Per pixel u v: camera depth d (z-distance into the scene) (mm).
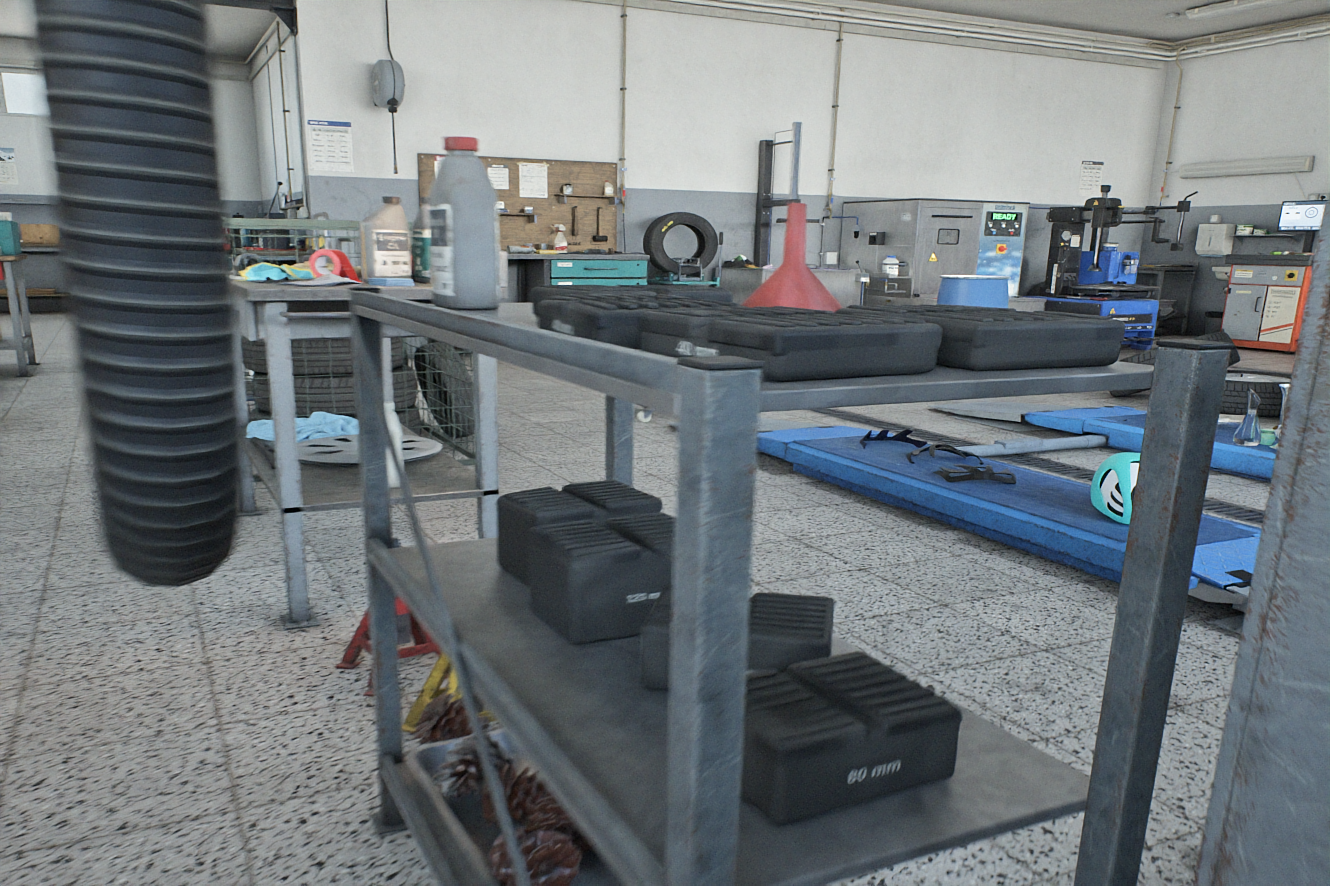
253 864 1371
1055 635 2226
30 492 3345
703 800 568
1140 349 8732
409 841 1428
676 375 528
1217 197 9890
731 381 506
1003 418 4828
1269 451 3733
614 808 736
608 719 874
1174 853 1425
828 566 2686
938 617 2325
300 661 2033
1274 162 9281
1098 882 756
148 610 2300
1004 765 806
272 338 2054
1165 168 10345
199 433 583
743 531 532
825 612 950
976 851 1423
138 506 599
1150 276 10544
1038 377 632
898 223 8432
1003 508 2885
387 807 1451
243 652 2074
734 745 567
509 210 7822
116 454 579
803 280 874
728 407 509
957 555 2798
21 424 4551
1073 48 9546
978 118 9425
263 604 2348
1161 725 724
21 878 1334
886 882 1351
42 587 2441
